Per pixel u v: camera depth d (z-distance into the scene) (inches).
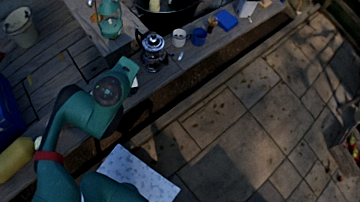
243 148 78.85
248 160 77.40
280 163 78.26
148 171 42.68
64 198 15.94
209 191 72.26
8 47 53.90
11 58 52.66
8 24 48.31
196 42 50.10
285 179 75.94
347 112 90.50
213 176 74.21
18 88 49.82
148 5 62.10
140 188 41.32
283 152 79.94
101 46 43.32
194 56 50.31
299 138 82.56
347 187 76.63
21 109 47.95
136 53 49.10
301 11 103.13
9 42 54.84
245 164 76.77
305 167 78.36
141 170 42.60
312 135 83.67
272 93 88.33
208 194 71.86
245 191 73.27
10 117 38.91
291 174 76.85
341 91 94.50
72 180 17.62
